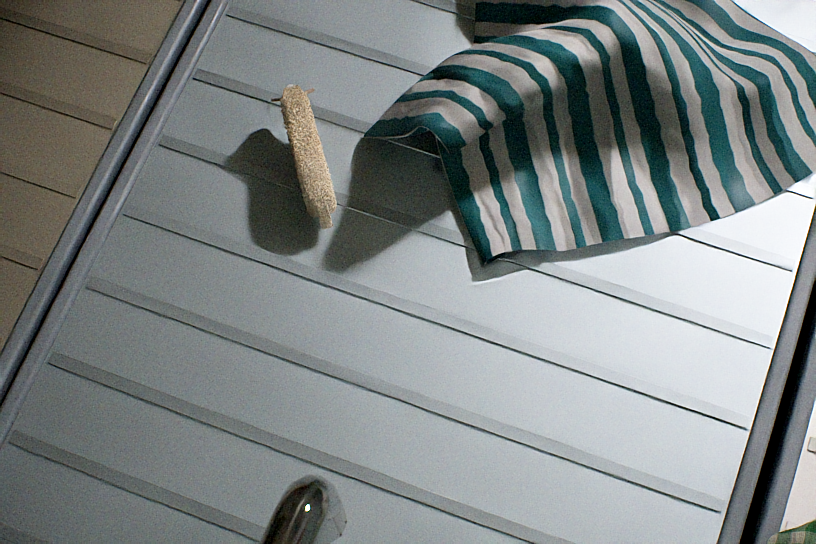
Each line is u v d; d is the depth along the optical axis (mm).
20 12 753
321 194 670
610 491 633
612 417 648
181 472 642
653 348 662
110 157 709
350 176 705
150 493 637
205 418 652
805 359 658
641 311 670
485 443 645
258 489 638
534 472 638
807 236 683
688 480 635
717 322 666
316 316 673
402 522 630
